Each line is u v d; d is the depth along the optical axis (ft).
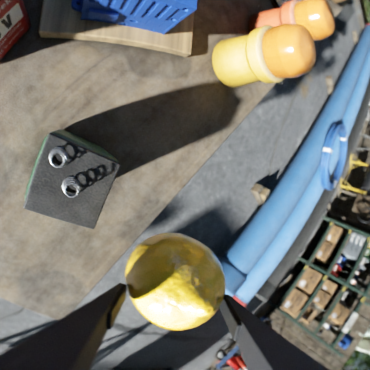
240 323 0.254
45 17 0.448
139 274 0.300
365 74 8.380
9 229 0.611
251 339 0.208
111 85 0.705
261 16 0.891
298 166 5.727
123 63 0.701
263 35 0.662
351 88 6.653
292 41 0.573
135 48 0.704
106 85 0.694
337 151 6.973
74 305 0.851
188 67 0.858
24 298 0.690
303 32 0.567
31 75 0.529
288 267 6.906
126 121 0.783
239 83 0.942
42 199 0.410
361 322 7.203
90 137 0.721
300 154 5.983
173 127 0.909
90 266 0.857
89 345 0.164
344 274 9.549
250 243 5.094
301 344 8.390
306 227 7.260
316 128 6.230
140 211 0.934
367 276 8.540
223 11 0.854
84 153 0.443
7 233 0.609
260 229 5.193
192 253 0.311
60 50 0.556
